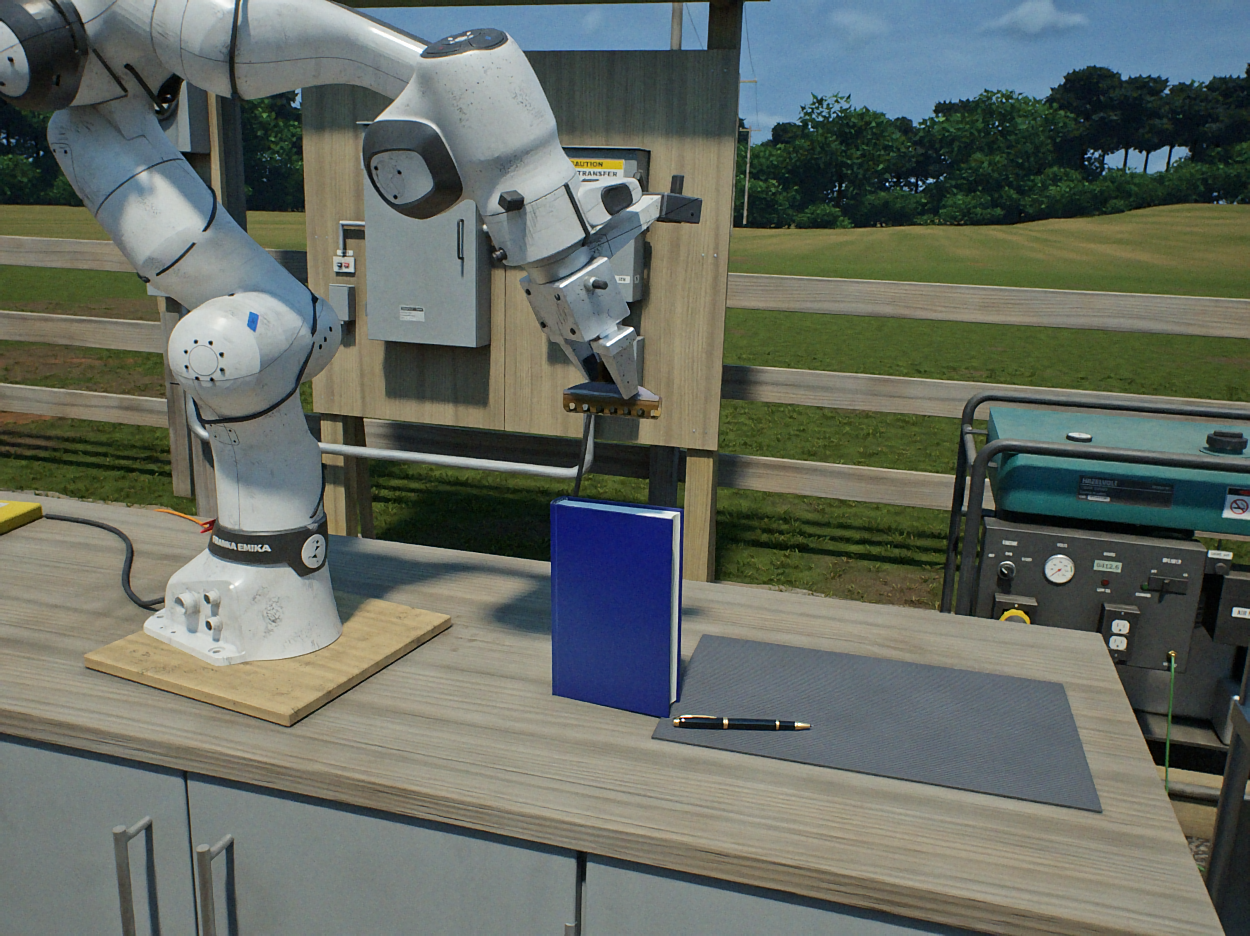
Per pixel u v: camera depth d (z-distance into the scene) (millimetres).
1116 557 2362
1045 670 1199
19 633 1204
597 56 3241
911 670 1179
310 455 1117
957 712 1084
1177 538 2383
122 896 1002
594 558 1043
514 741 1003
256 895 1013
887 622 1322
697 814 893
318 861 982
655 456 4175
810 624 1308
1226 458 2237
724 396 4145
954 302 3828
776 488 4172
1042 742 1029
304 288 1142
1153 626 2374
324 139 3554
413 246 3415
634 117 3252
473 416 3637
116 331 4870
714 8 3134
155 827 1029
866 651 1234
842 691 1123
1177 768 2749
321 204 3612
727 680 1139
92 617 1255
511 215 838
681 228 3290
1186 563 2324
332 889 985
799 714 1068
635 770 959
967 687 1142
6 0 917
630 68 3222
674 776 951
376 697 1081
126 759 1020
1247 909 1307
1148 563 2346
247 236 1096
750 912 867
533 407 3567
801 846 853
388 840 953
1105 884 818
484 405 3616
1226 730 2510
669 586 1016
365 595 1353
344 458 3850
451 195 852
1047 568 2403
